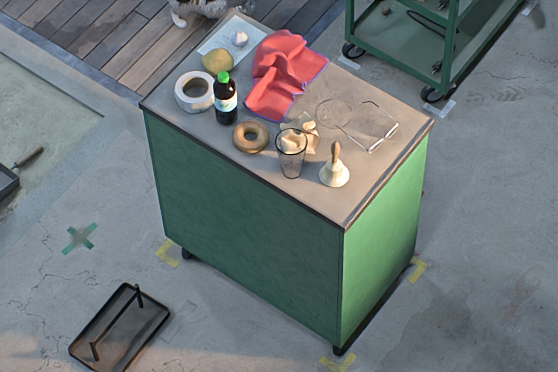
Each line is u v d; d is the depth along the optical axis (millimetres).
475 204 4708
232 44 4036
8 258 4639
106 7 5249
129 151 4871
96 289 4564
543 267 4563
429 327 4452
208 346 4436
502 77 5010
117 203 4751
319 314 4209
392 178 3824
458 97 4964
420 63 4890
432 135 4874
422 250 4613
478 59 5059
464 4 4577
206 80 3904
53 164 4875
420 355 4397
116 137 4906
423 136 3849
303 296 4187
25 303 4541
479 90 4979
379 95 3918
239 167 3810
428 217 4685
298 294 4200
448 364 4376
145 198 4759
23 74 5104
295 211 3800
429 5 4578
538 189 4735
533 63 5043
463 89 4984
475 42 4938
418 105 4948
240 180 3880
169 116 3897
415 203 4164
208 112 3901
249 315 4495
